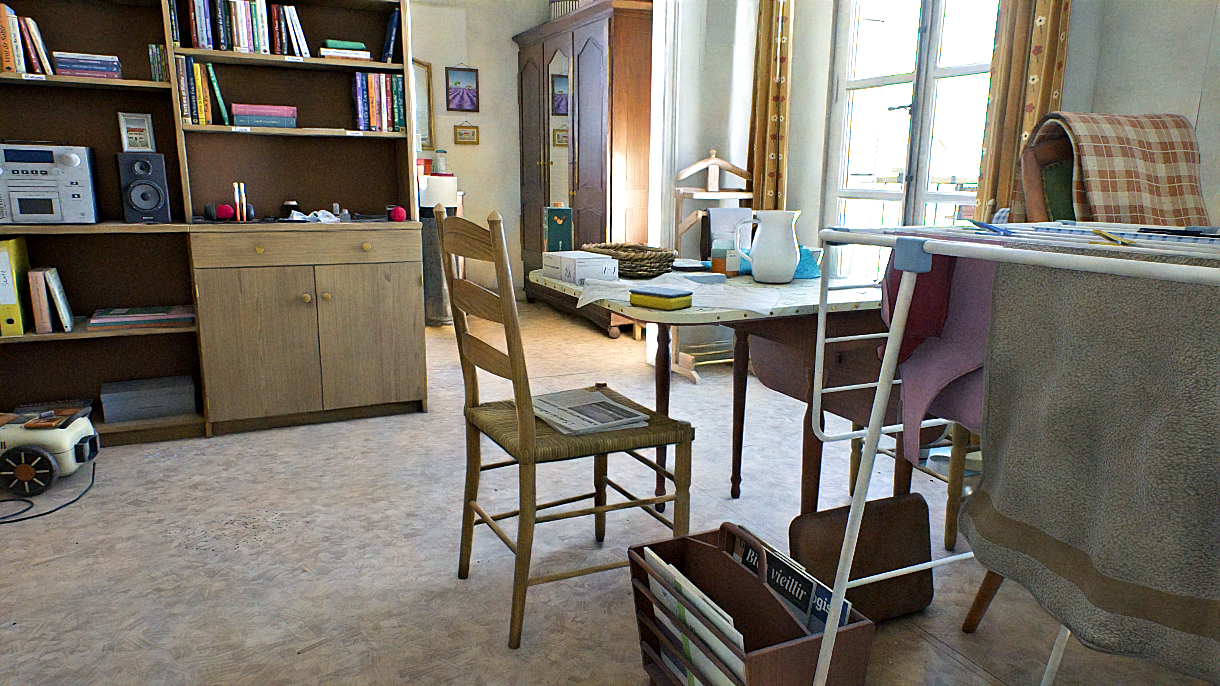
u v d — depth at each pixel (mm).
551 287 2021
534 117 5903
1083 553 854
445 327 5425
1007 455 899
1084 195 1634
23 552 2239
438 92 5989
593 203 5100
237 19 3042
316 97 3407
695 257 4352
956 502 2256
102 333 2962
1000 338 898
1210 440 729
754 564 1599
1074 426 833
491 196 6300
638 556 1577
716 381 4103
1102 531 814
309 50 3364
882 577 1161
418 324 3414
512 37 6111
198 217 3207
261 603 1979
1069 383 827
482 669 1723
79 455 2691
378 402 3405
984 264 1010
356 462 2920
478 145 6184
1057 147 1657
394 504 2559
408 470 2847
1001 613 1974
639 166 4940
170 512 2493
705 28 4121
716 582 1551
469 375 1997
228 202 3343
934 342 1083
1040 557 898
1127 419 793
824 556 1832
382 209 3602
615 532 2376
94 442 2781
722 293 1818
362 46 3274
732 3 4162
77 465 2705
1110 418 809
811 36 4099
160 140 3205
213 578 2098
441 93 5999
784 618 1363
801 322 1796
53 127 3060
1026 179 1648
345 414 3406
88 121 3100
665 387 2426
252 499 2591
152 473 2806
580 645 1812
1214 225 2537
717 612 1362
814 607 1453
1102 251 819
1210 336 721
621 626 1889
